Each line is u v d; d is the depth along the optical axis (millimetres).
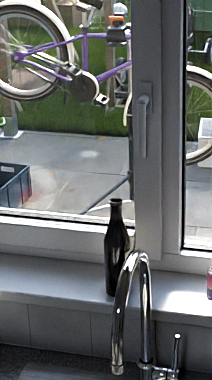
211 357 1655
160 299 1662
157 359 1696
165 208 1697
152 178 1649
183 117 1626
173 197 1680
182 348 1665
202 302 1647
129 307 1642
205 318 1601
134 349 1701
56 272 1779
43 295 1693
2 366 1715
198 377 1660
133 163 1650
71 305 1680
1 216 1834
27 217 1823
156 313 1628
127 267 1332
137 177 1658
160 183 1652
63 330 1733
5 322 1768
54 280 1747
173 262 1751
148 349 1563
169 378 1571
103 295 1684
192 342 1651
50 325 1736
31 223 1796
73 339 1736
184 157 1664
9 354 1755
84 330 1716
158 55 1529
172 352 1677
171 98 1584
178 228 1711
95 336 1715
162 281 1729
